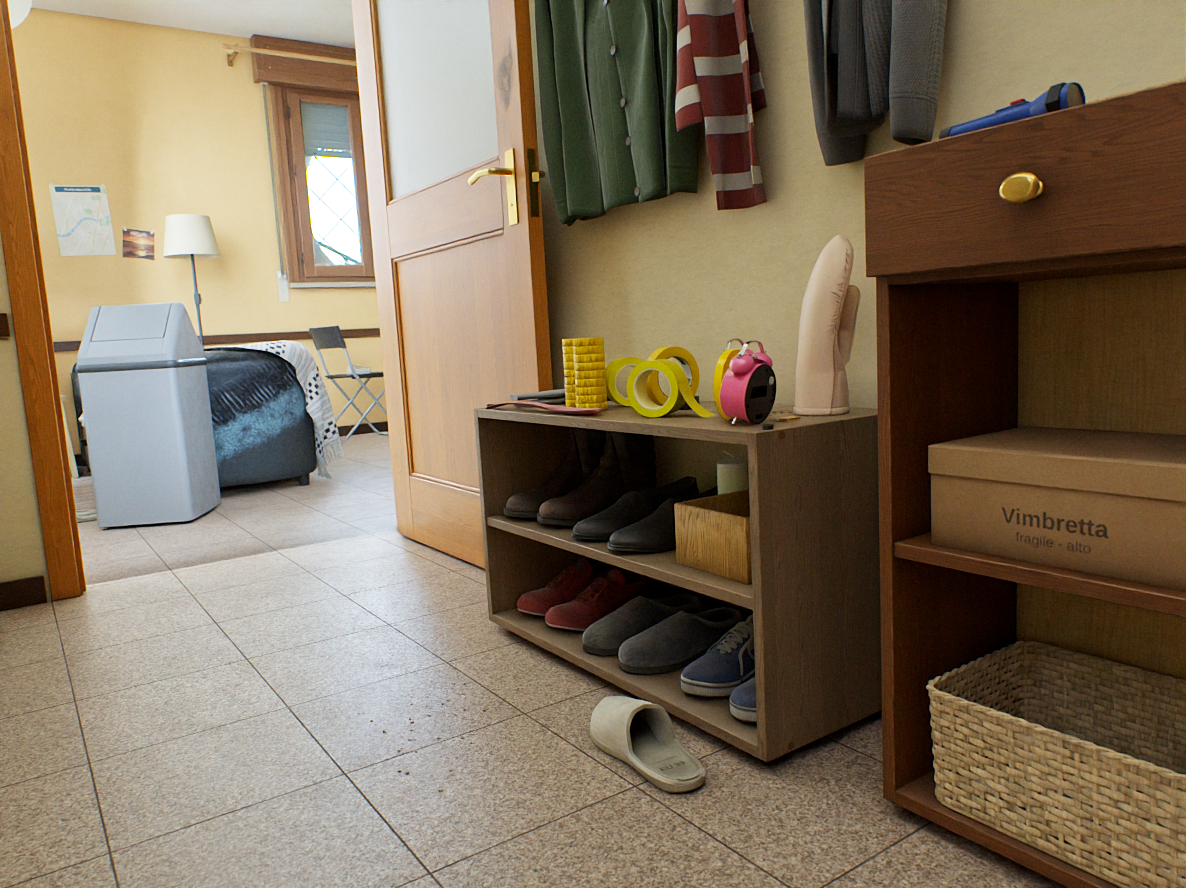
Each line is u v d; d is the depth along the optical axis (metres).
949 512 1.015
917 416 1.067
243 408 3.846
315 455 4.188
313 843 1.117
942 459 1.011
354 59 6.063
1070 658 1.132
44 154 5.156
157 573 2.570
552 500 1.722
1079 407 1.126
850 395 1.454
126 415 3.219
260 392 3.881
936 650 1.126
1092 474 0.873
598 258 2.003
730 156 1.587
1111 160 0.782
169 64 5.495
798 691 1.246
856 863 1.014
